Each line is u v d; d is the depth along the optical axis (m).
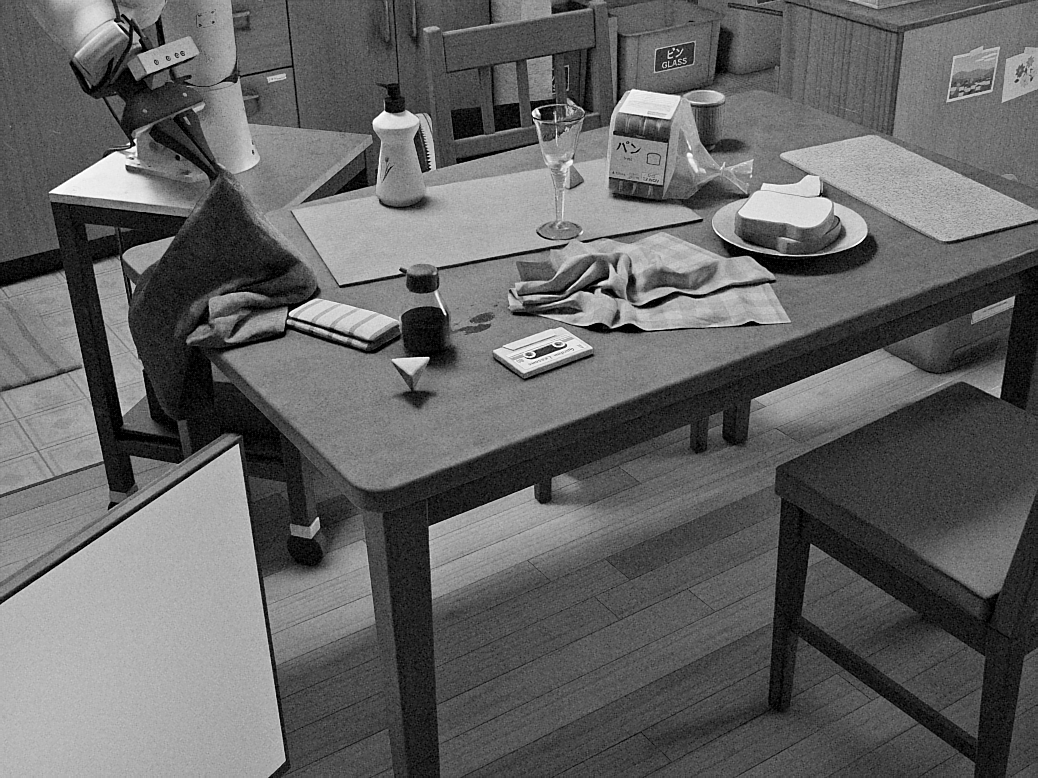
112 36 1.620
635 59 4.514
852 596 2.324
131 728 1.618
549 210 1.999
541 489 2.566
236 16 3.434
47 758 1.510
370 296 1.778
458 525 2.531
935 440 1.944
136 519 1.536
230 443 1.639
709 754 2.017
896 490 1.839
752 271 1.793
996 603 1.641
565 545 2.470
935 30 2.818
